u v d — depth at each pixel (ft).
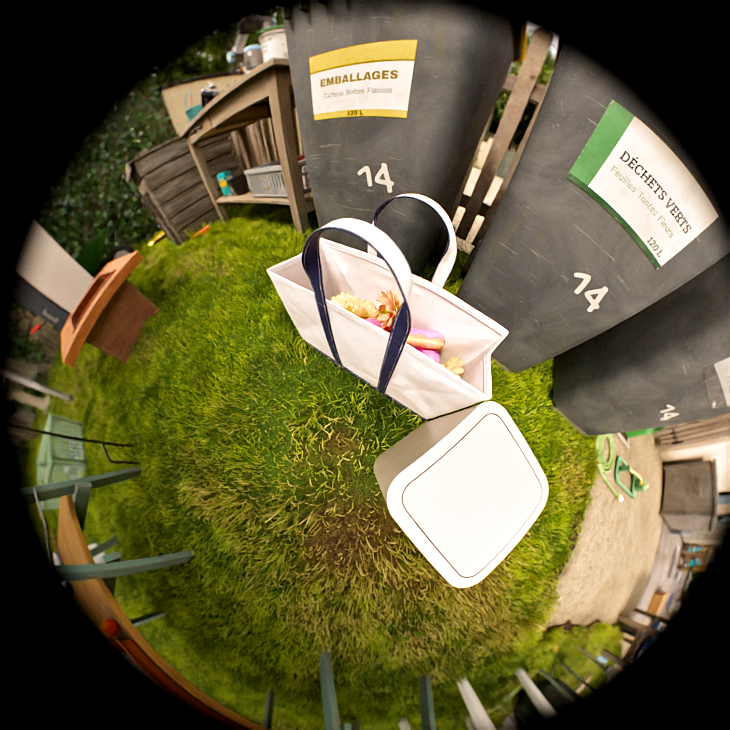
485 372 0.838
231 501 1.097
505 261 0.994
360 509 1.241
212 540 0.948
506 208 0.713
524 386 1.785
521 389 1.824
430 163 0.698
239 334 1.792
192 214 2.272
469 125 0.515
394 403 1.674
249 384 1.541
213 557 0.828
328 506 1.286
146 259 2.491
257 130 1.582
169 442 1.197
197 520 0.990
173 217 1.887
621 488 1.332
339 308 0.857
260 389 1.538
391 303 1.206
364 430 1.561
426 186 0.865
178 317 1.814
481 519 0.583
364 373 1.442
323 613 0.828
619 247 0.361
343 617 0.790
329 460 1.436
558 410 1.725
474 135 0.670
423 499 0.613
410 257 1.537
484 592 0.965
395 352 0.880
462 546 0.536
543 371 2.000
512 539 0.540
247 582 0.802
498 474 0.662
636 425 0.856
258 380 1.539
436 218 1.383
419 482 0.638
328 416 1.575
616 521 1.093
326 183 1.071
